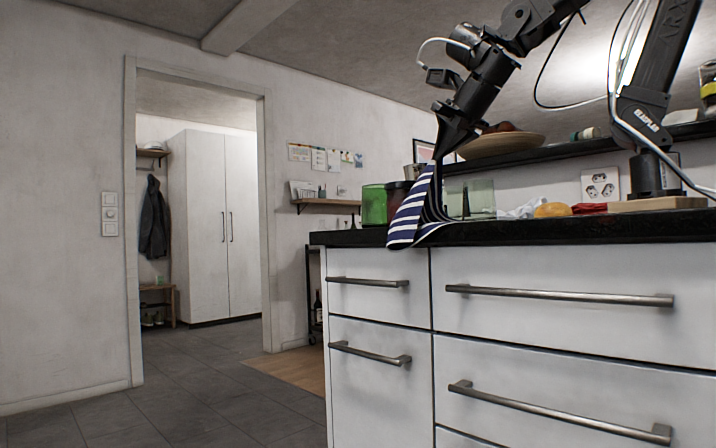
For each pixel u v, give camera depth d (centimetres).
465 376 61.1
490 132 121.6
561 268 50.4
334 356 84.5
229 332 382.0
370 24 264.2
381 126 405.9
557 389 50.6
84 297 220.4
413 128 443.6
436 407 65.2
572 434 49.0
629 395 44.2
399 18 257.3
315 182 343.1
